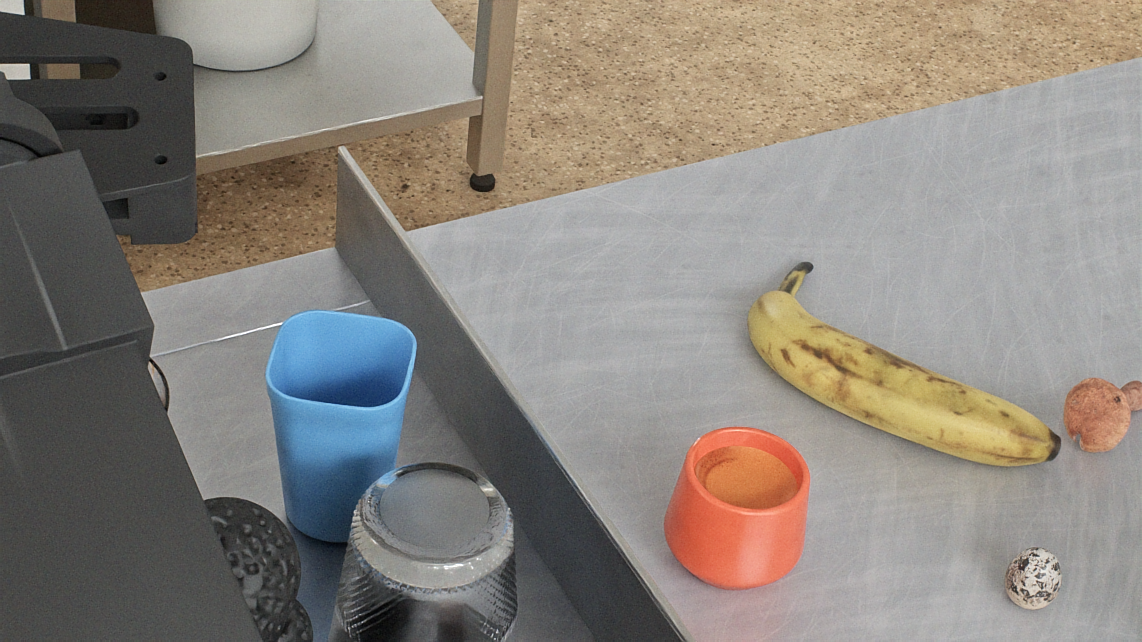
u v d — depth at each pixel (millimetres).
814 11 3083
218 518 709
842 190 1191
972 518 986
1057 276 1145
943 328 1099
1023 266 1149
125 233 445
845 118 2860
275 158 2440
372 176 2647
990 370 1075
